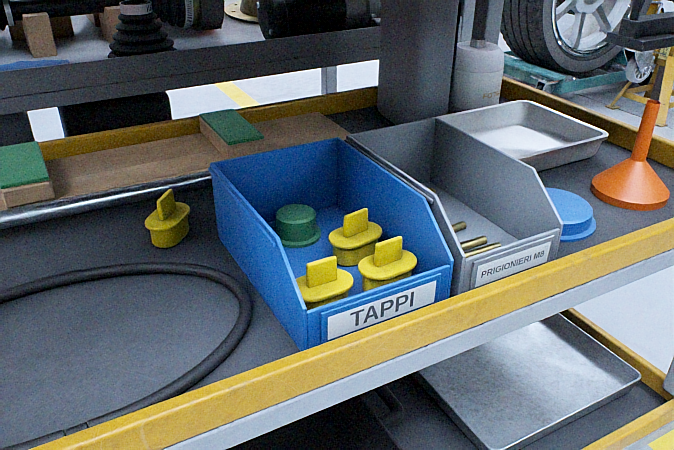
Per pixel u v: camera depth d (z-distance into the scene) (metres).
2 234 0.558
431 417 0.750
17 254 0.530
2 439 0.359
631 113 2.131
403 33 0.733
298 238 0.534
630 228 0.576
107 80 0.755
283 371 0.375
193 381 0.393
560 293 0.491
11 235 0.557
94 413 0.377
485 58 0.795
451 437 0.724
